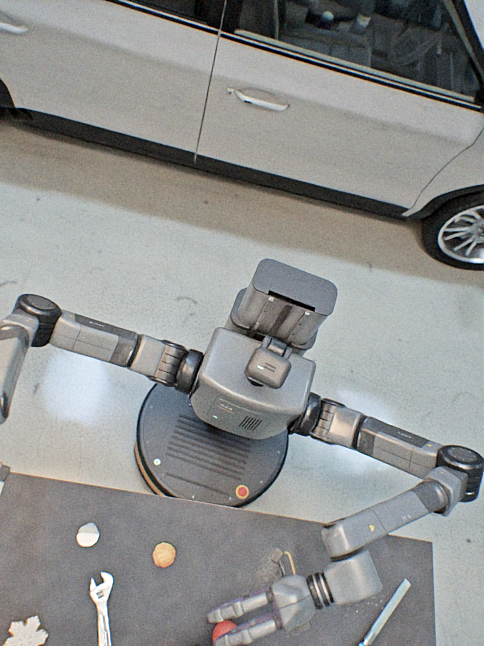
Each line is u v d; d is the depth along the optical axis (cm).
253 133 238.8
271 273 134.4
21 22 203.7
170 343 146.3
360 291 287.4
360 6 287.3
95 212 272.8
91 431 228.7
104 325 142.6
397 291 292.6
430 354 280.5
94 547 142.6
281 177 259.9
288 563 151.2
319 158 248.0
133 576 141.8
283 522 155.4
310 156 247.6
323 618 147.4
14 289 247.2
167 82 219.7
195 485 203.0
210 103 226.1
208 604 142.8
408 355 277.4
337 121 225.6
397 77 213.2
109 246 266.6
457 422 267.5
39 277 252.1
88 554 141.7
